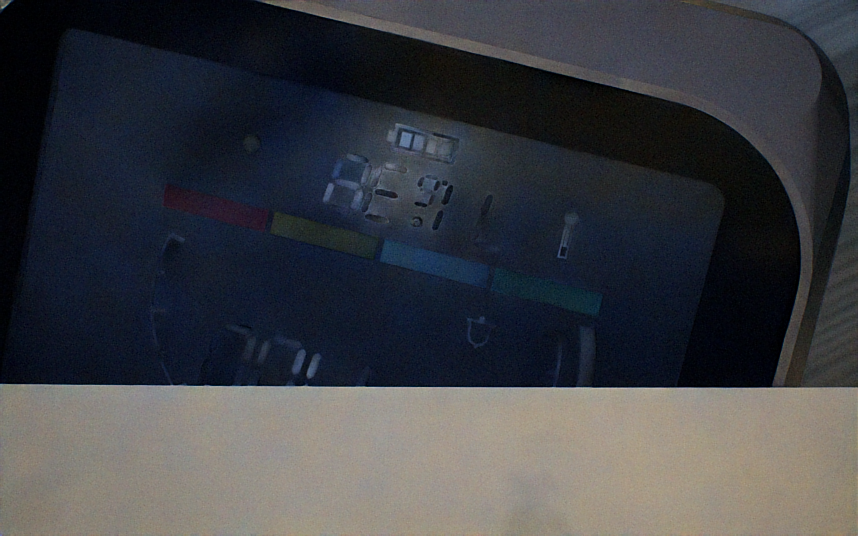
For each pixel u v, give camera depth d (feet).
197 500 0.214
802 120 0.638
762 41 0.638
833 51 0.834
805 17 0.835
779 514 0.211
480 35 0.648
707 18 0.640
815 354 0.837
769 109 0.638
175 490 0.217
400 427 0.241
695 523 0.209
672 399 0.253
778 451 0.232
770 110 0.638
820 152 0.640
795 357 0.656
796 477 0.223
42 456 0.228
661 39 0.642
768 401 0.252
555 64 0.645
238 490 0.218
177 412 0.246
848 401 0.252
